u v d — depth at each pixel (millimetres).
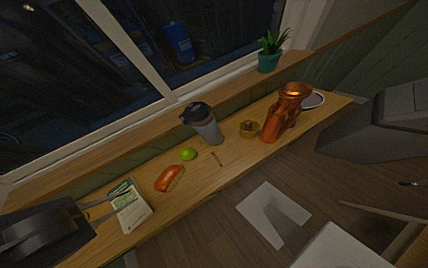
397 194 826
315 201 894
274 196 956
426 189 812
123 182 454
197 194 394
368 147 752
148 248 930
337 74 1014
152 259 886
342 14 457
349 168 976
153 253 906
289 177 1026
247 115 561
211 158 463
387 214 585
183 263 838
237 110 600
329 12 413
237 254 810
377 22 649
